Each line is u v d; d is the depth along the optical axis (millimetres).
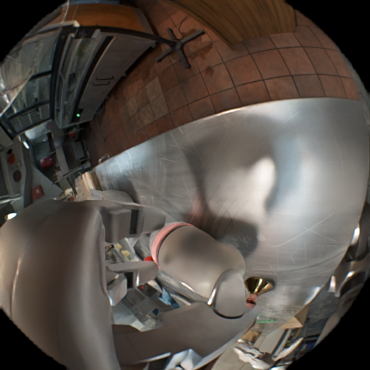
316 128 61
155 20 655
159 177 213
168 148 177
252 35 379
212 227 182
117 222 78
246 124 104
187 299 405
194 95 924
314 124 61
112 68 951
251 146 110
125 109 1525
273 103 79
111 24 416
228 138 121
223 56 624
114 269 95
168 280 428
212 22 316
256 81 597
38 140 2700
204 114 951
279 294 134
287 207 104
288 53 327
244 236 151
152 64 994
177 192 200
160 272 437
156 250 163
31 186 2319
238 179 131
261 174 113
